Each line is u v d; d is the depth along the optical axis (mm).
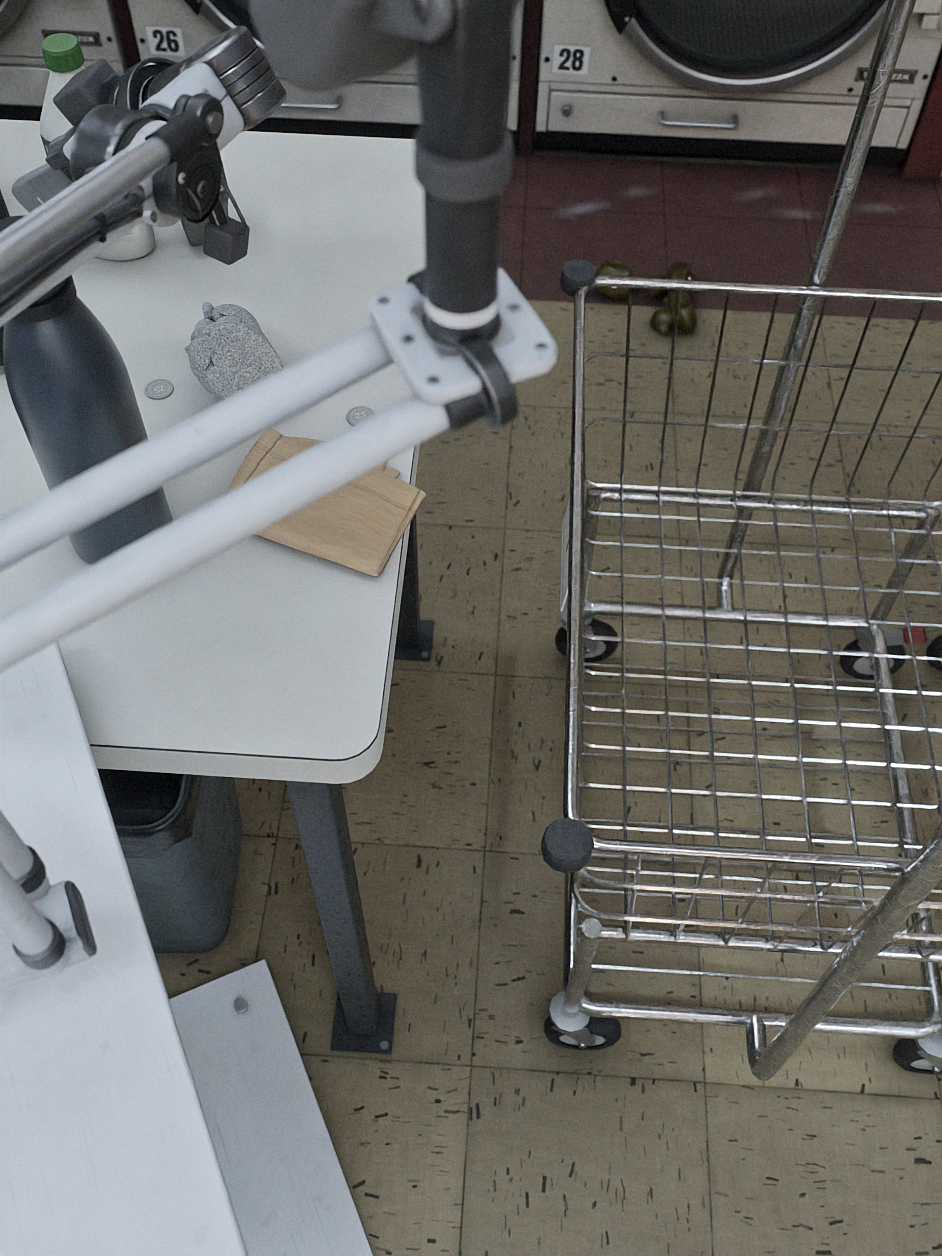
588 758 1809
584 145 2656
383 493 953
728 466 2157
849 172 1235
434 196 408
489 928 1654
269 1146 1475
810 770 1802
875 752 1821
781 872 1706
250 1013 1569
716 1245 1430
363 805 1760
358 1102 1519
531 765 1801
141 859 1314
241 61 708
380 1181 1466
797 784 1788
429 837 1731
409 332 464
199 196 671
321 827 1042
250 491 439
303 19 383
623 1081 1538
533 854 1718
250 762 841
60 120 1023
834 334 2364
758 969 1625
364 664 876
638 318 2385
